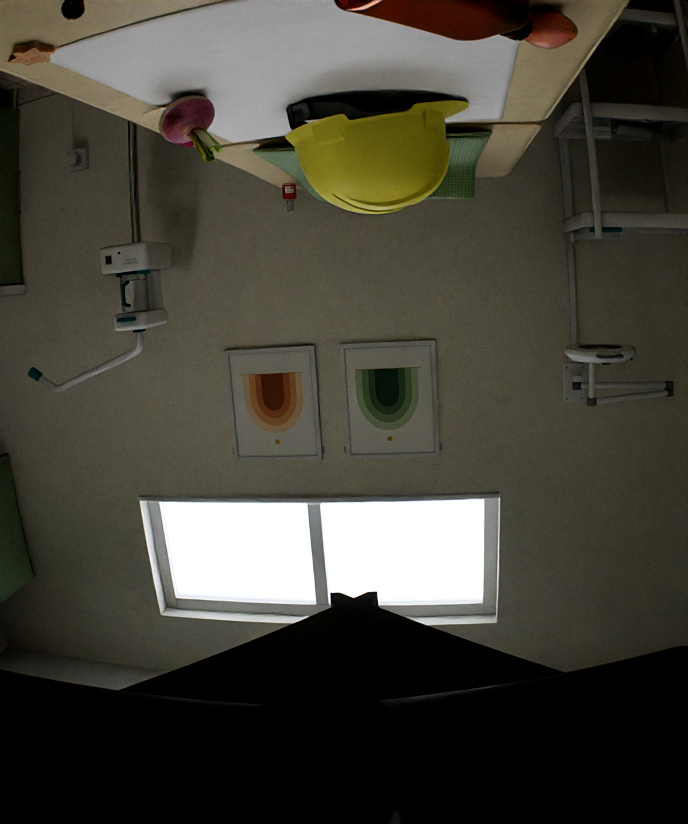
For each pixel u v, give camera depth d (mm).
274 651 65
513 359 2243
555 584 2380
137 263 1963
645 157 2033
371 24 596
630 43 1794
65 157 2318
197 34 579
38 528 2659
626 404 2214
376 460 2380
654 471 2244
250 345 2362
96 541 2622
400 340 2285
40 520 2649
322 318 2307
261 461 2441
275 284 2306
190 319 2374
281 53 671
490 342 2243
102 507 2583
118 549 2612
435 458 2349
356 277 2263
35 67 583
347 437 2359
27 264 2426
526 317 2209
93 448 2536
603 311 2165
